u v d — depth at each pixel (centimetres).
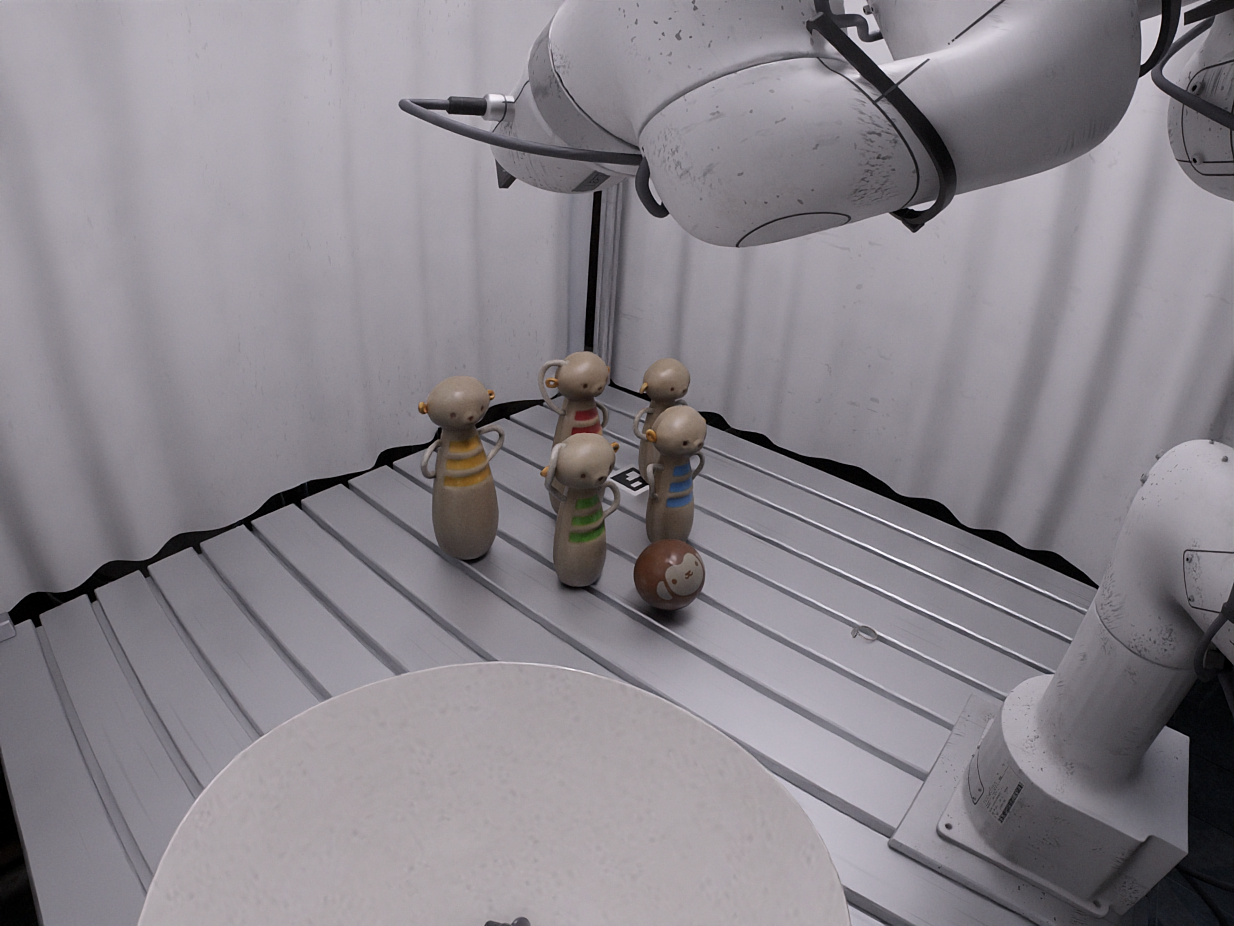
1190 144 22.0
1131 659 30.8
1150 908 104.2
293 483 74.1
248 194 58.6
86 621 51.9
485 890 34.8
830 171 18.1
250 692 48.5
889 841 40.2
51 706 43.2
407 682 35.4
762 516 75.2
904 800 43.6
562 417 67.5
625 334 99.7
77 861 33.5
